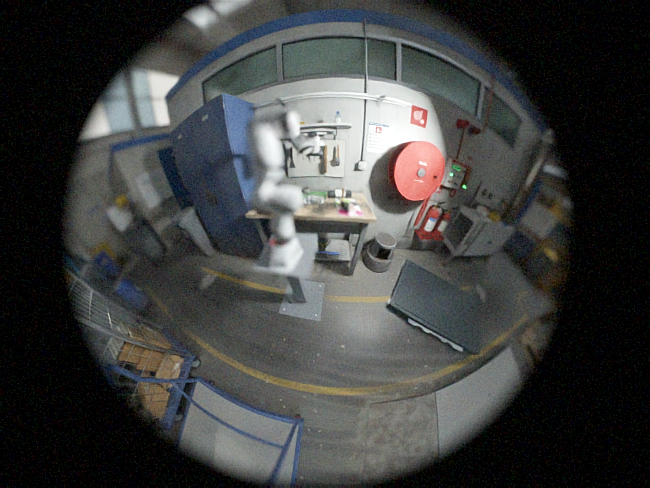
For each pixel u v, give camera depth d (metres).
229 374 0.523
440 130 0.632
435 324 0.718
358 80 0.550
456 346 0.487
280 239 0.586
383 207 1.350
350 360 0.713
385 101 0.608
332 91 0.657
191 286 1.186
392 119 0.730
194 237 1.281
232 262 1.610
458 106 0.381
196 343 0.649
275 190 0.458
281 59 0.438
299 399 0.453
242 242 1.438
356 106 0.723
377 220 1.480
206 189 0.965
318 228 1.066
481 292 0.812
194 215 1.229
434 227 1.369
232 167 0.812
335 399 0.451
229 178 0.879
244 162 0.902
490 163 0.540
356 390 0.495
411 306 0.937
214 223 1.288
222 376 0.488
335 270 1.515
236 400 0.299
